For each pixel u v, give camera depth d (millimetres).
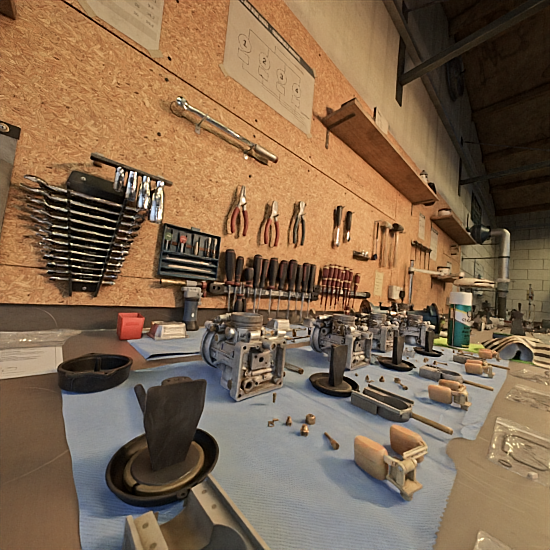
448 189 2683
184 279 674
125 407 243
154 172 615
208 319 742
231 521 123
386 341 611
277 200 904
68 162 503
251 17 804
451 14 2456
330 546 128
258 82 830
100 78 536
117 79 558
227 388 308
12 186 451
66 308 518
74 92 507
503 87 3062
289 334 737
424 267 1973
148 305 613
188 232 676
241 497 153
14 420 207
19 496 140
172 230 642
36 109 470
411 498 162
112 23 548
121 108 564
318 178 1066
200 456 175
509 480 194
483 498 172
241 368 277
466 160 3057
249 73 804
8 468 158
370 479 179
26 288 466
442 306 2493
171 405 163
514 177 4404
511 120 3435
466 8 2402
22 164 459
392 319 975
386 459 174
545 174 4184
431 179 2264
